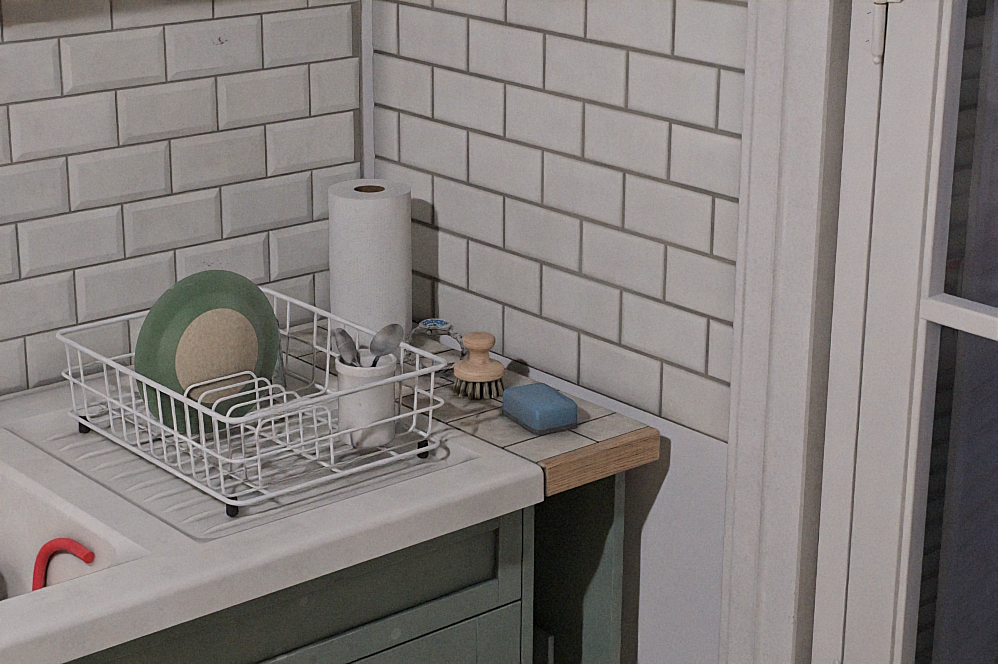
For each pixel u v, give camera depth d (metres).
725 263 2.352
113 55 2.520
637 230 2.456
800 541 2.348
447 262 2.763
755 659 2.432
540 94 2.544
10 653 1.907
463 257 2.734
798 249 2.252
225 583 2.058
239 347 2.360
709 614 2.497
